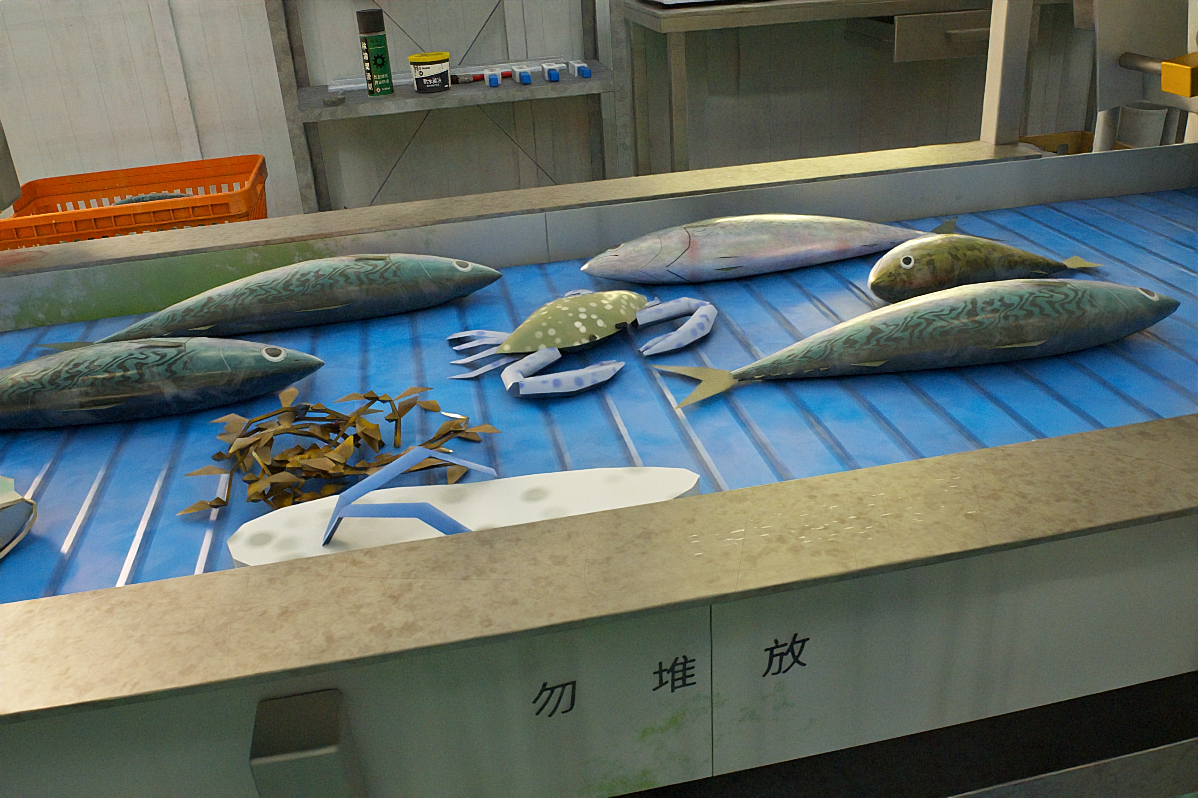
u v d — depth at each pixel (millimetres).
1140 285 807
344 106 2418
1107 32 978
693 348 746
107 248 903
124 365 676
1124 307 688
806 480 476
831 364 674
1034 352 680
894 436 610
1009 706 572
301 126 2414
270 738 441
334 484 589
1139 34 985
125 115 2727
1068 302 681
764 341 750
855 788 686
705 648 507
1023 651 555
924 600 523
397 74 2685
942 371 687
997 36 1013
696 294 846
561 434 638
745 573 414
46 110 2680
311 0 2700
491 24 2819
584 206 939
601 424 647
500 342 752
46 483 620
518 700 498
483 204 953
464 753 506
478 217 923
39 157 2727
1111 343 711
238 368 687
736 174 998
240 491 598
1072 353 700
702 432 629
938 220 991
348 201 2949
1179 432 495
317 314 817
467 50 2795
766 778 699
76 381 668
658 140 3055
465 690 488
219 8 2662
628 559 428
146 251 886
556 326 730
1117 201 1018
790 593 503
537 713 503
